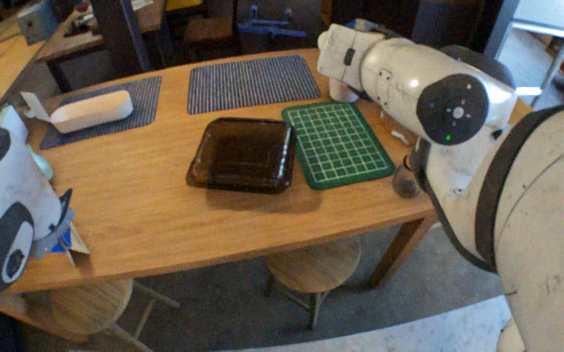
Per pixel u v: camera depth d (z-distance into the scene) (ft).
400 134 2.438
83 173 2.204
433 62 0.774
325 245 2.868
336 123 2.575
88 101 2.596
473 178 0.595
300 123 2.565
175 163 2.278
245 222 1.959
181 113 2.672
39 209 0.984
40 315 2.541
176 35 9.120
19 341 2.913
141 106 2.741
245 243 1.863
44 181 1.035
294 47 8.367
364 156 2.333
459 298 3.875
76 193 2.072
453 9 4.520
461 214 0.643
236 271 4.161
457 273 4.124
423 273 4.145
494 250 0.419
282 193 2.112
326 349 1.947
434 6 4.427
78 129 2.537
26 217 0.827
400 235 2.971
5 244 0.712
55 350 3.191
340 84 2.596
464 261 4.245
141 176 2.191
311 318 3.416
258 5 10.828
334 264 2.744
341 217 1.994
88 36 4.643
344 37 1.069
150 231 1.893
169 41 8.834
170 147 2.389
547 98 7.490
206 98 2.797
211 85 2.943
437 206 0.907
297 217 1.990
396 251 3.115
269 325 3.691
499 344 1.014
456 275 4.104
